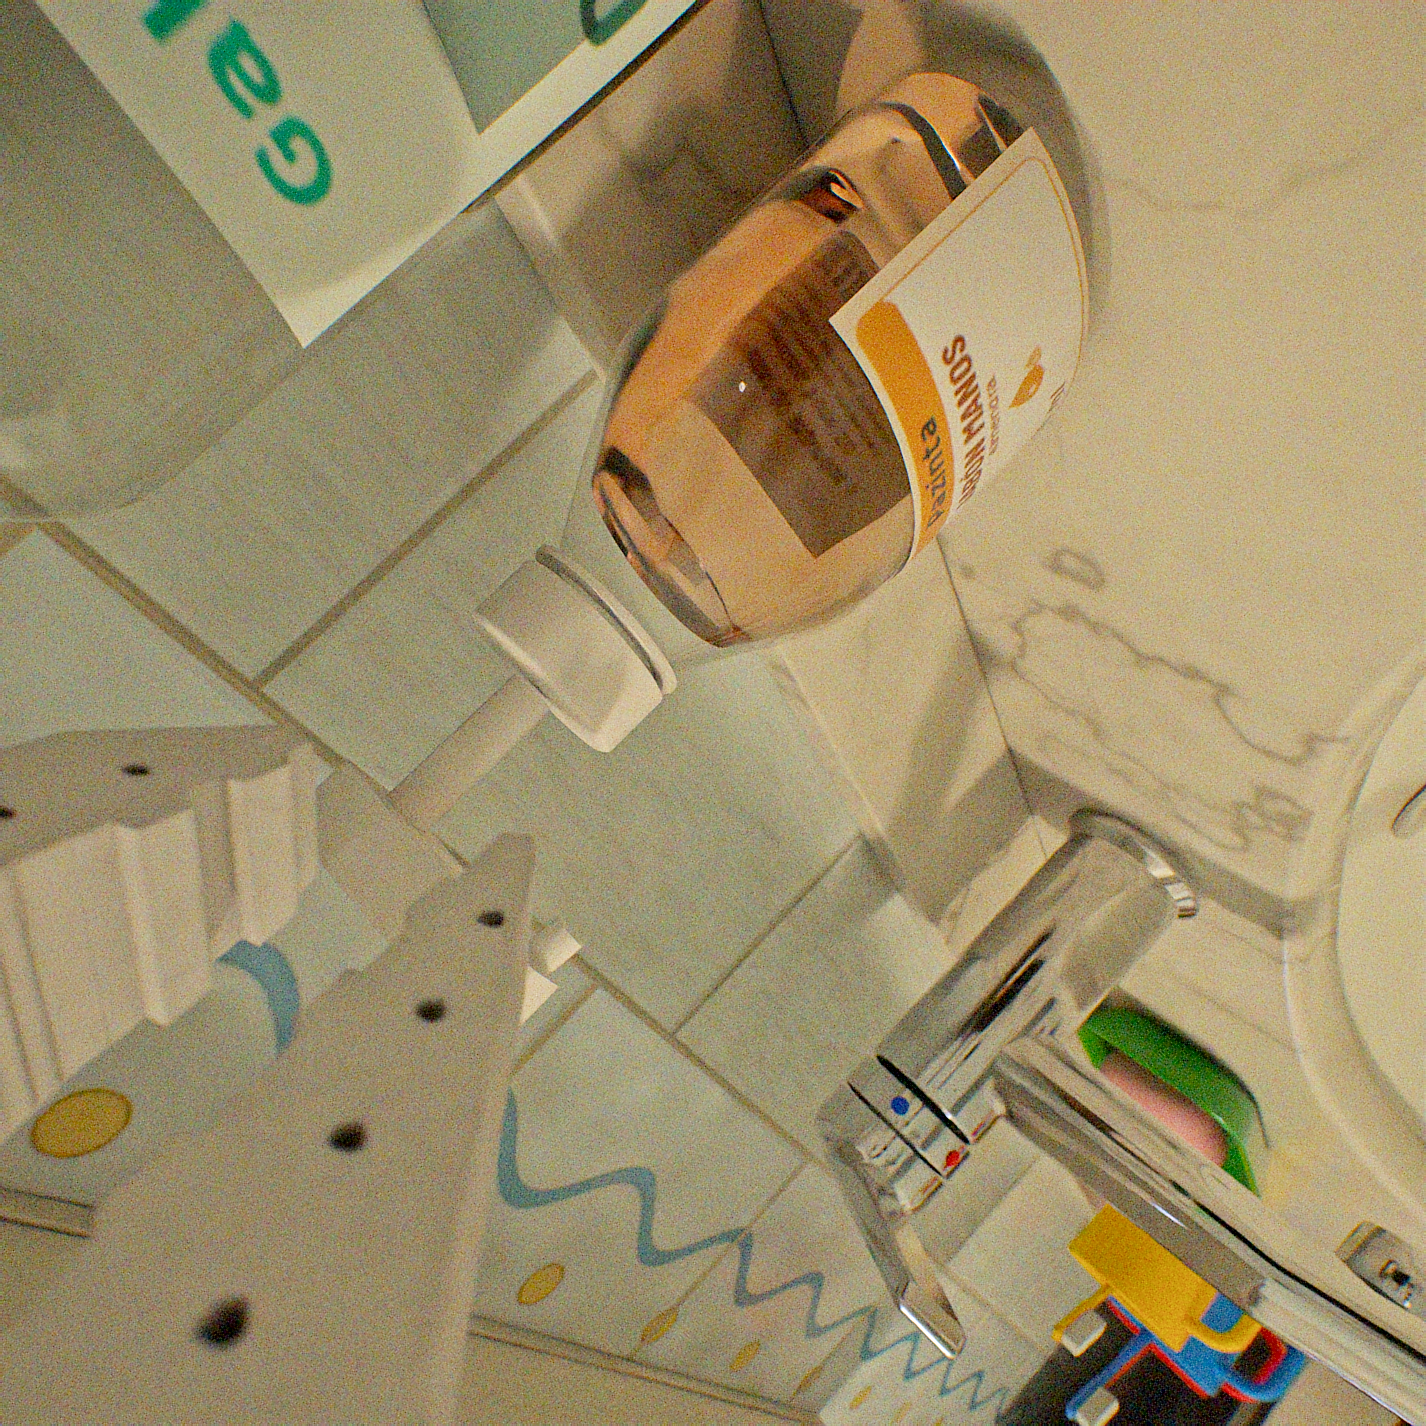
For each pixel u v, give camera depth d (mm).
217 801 78
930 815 343
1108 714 284
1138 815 318
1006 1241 675
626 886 295
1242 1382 632
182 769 77
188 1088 238
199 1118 244
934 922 380
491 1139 62
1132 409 190
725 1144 397
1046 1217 705
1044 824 385
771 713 298
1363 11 126
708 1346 474
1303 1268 254
